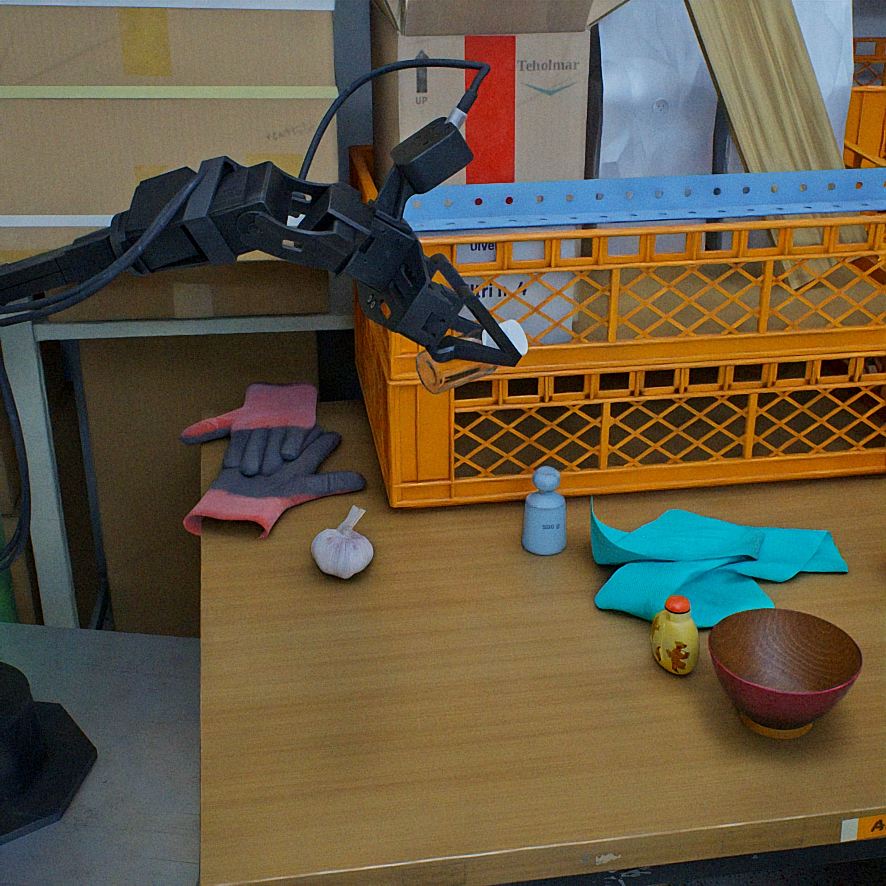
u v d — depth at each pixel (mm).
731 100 1418
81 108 1377
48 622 1896
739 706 1037
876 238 1325
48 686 1305
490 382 1643
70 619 1897
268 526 1332
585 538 1332
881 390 1561
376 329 1420
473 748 1036
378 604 1223
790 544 1297
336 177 1432
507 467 1435
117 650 1361
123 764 1199
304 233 887
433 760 1023
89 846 1105
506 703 1088
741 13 1380
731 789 993
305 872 916
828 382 1388
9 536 1849
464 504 1397
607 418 1362
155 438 2046
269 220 880
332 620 1199
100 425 2028
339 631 1183
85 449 2384
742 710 1040
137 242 889
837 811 971
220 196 892
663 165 1548
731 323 1430
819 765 1017
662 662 1122
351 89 945
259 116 1396
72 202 1416
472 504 1397
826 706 1009
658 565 1224
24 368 1731
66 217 1421
